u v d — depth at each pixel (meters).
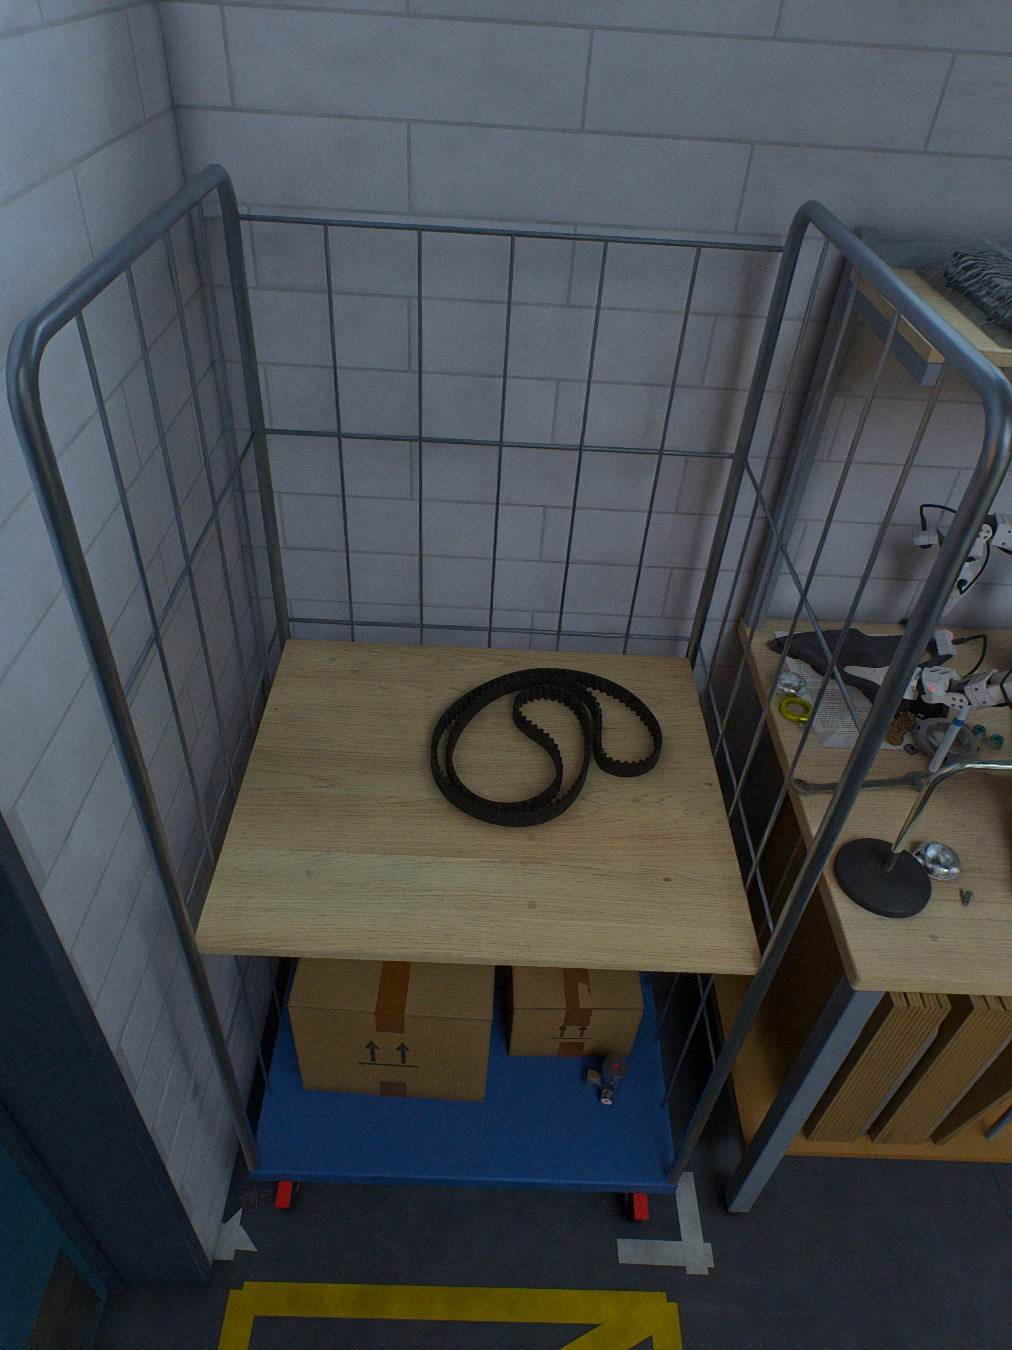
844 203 1.215
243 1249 1.623
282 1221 1.661
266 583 1.630
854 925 1.148
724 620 1.421
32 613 0.842
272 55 1.114
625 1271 1.628
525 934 1.170
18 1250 1.223
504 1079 1.715
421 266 1.203
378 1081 1.642
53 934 0.912
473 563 1.596
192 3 1.083
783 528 1.165
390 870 1.236
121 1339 1.514
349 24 1.092
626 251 1.257
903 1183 1.769
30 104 0.796
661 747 1.449
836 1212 1.722
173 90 1.139
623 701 1.525
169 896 1.048
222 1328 1.532
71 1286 1.398
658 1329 1.563
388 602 1.655
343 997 1.502
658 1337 1.554
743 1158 1.613
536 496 1.507
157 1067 1.254
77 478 0.921
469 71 1.122
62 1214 1.320
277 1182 1.711
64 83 0.856
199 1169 1.486
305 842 1.266
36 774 0.867
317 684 1.522
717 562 1.492
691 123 1.156
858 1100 1.518
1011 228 1.232
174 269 0.967
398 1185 1.718
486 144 1.174
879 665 1.529
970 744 1.400
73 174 0.887
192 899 1.379
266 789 1.337
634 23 1.090
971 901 1.186
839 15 1.081
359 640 1.711
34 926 0.871
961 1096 1.530
